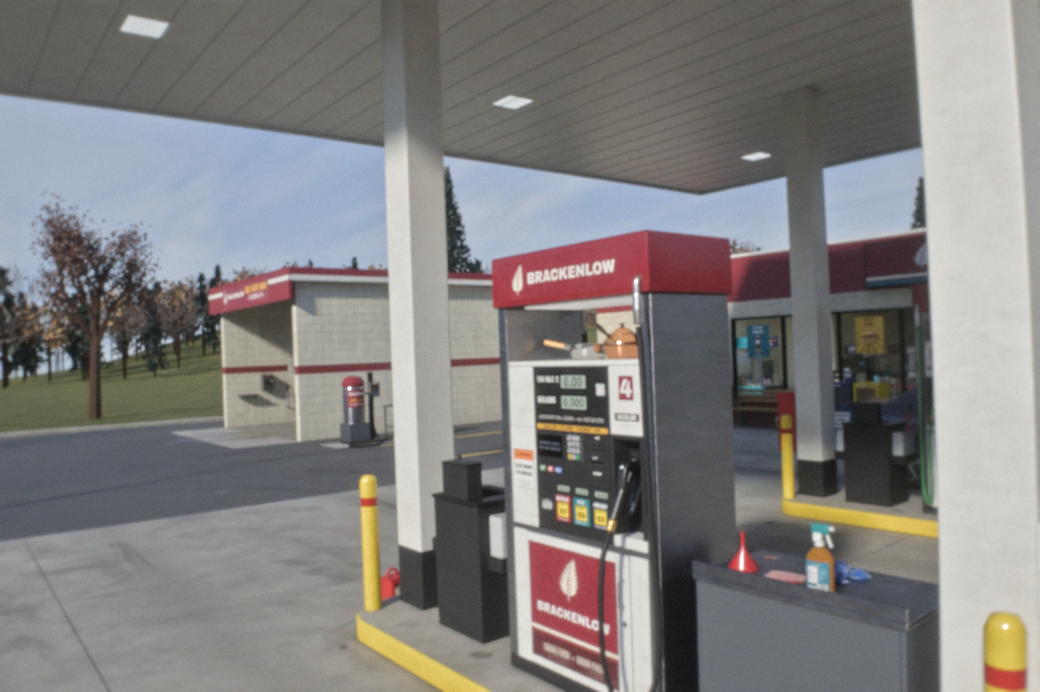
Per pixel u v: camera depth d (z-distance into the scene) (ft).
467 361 65.489
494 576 14.716
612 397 11.383
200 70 23.260
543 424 12.642
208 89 24.949
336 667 14.832
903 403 30.435
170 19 19.622
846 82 26.520
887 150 36.428
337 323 58.202
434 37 17.237
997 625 6.841
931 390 23.539
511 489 13.335
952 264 7.929
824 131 32.812
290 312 73.600
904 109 29.835
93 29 19.915
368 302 59.880
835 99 28.410
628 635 11.190
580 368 11.914
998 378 7.597
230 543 25.298
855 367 57.038
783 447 26.923
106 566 22.714
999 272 7.567
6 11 18.526
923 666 8.409
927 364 23.412
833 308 49.743
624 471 11.013
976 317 7.753
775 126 31.859
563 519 12.257
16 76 22.800
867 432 25.191
